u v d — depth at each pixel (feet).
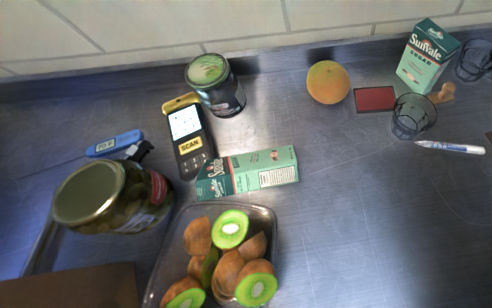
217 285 1.199
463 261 1.489
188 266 1.367
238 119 1.984
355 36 2.103
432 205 1.646
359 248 1.524
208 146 1.775
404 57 1.989
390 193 1.687
